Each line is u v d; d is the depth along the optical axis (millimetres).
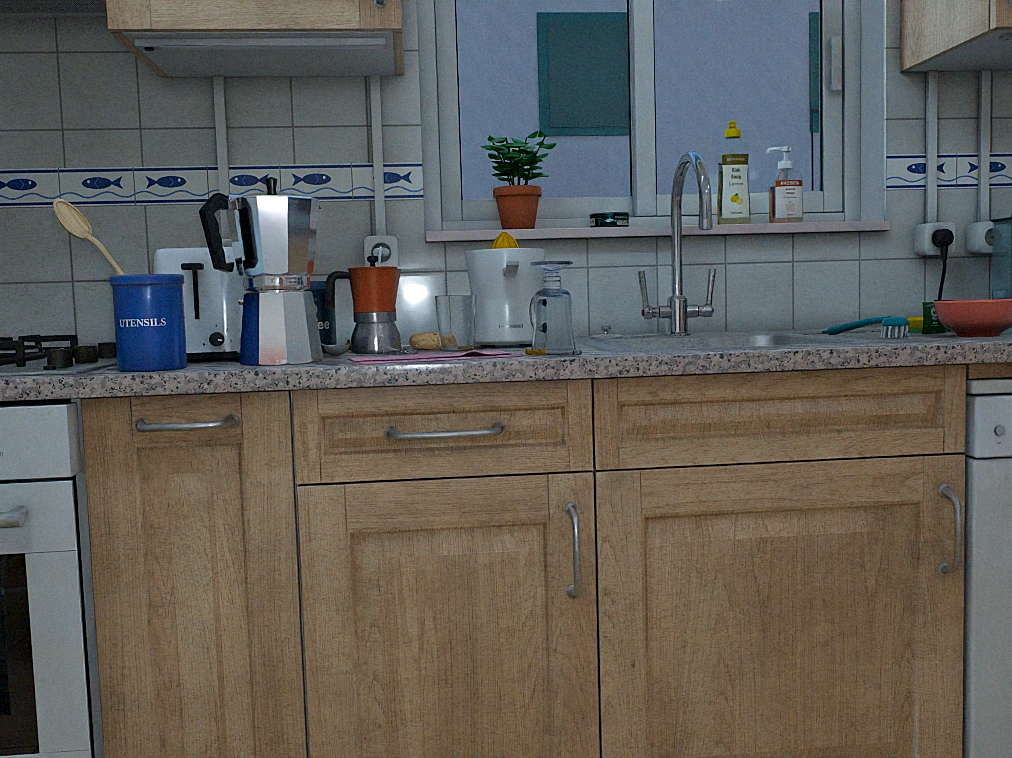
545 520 1430
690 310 1915
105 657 1380
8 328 1878
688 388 1434
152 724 1396
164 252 1541
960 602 1505
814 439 1460
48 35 1842
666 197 2103
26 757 1339
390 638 1421
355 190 1923
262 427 1376
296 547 1396
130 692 1388
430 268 1950
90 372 1390
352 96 1908
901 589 1498
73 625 1331
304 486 1389
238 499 1389
